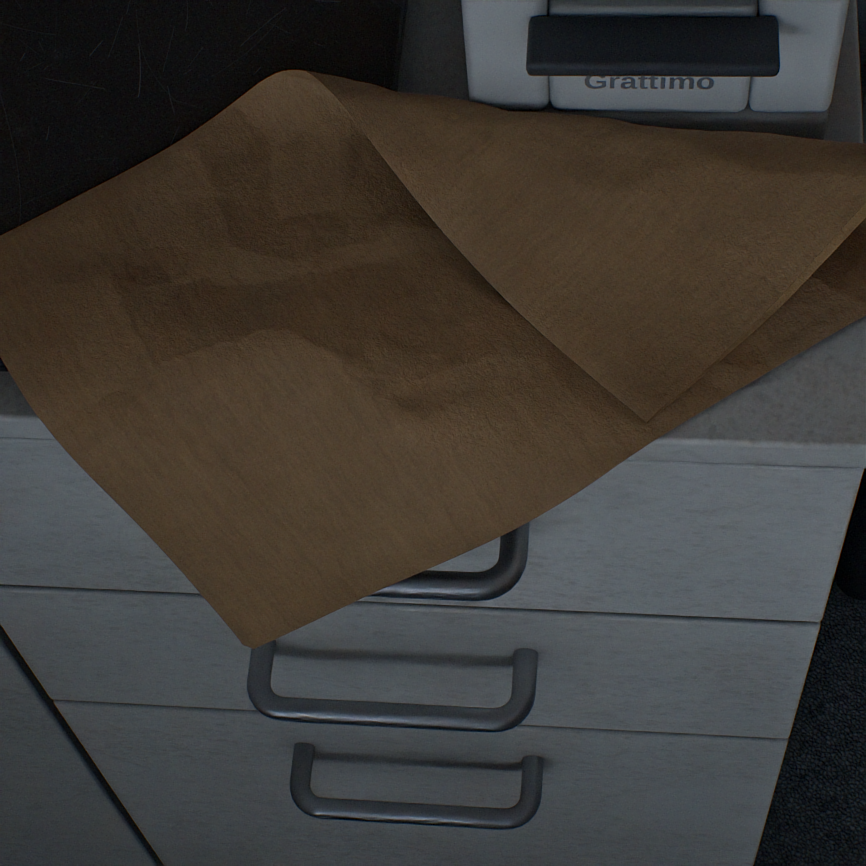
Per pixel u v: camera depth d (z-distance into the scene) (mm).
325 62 642
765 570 651
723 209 590
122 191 617
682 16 571
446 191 599
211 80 642
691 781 851
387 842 977
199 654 768
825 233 581
